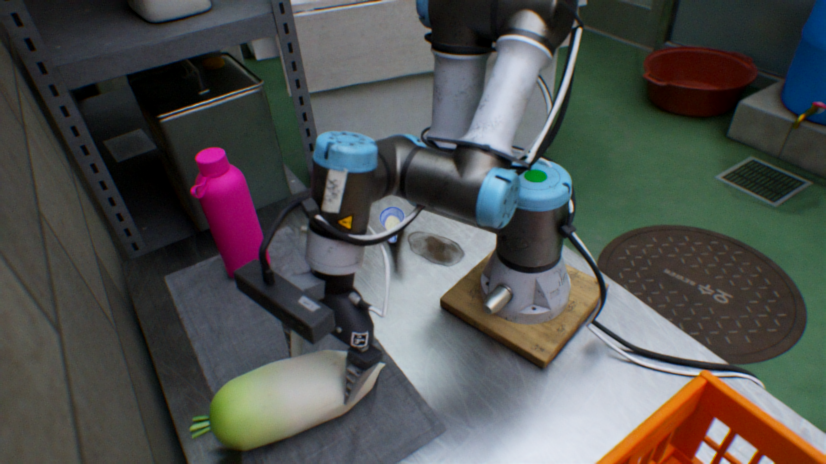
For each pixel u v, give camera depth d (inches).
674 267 82.05
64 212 27.50
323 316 20.29
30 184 22.29
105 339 22.90
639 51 144.23
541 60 22.41
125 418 19.82
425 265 34.86
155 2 40.70
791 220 88.70
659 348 28.80
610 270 82.41
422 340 30.21
